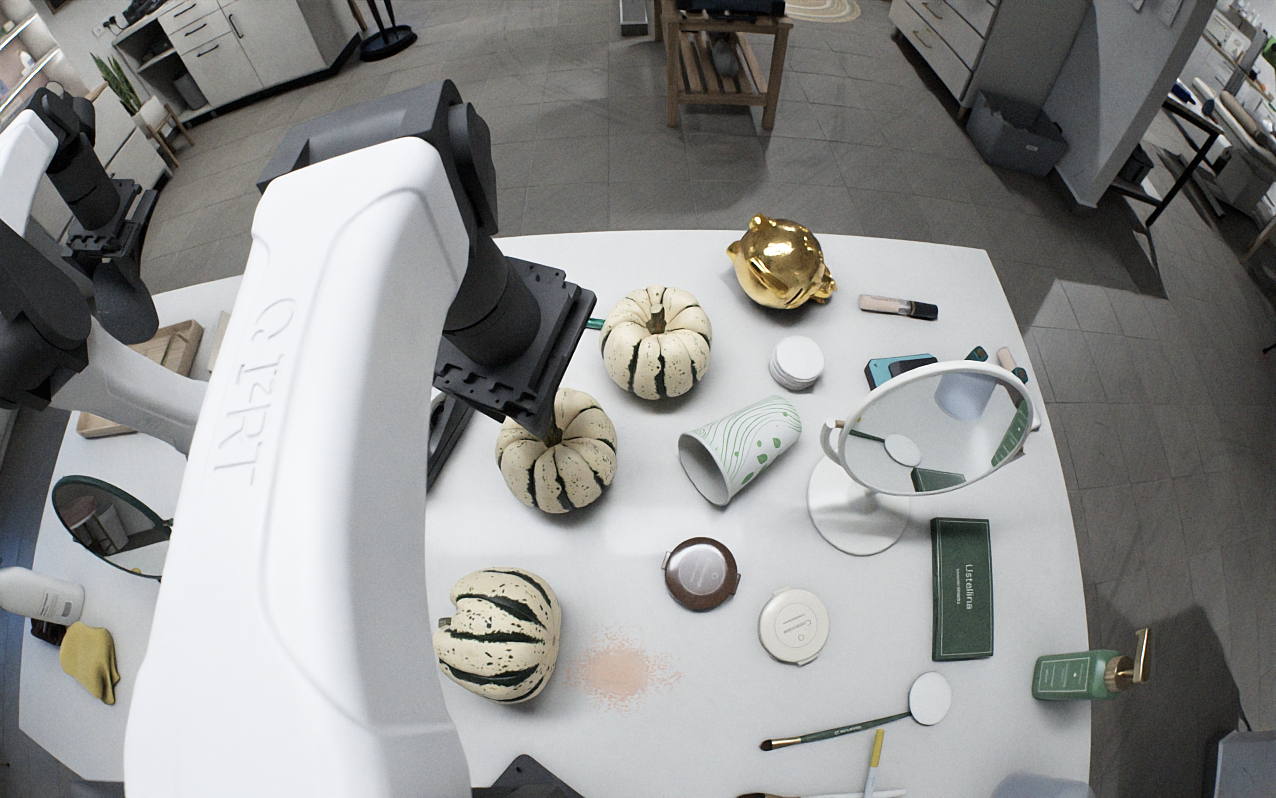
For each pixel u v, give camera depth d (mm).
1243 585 879
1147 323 1367
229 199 2073
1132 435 1203
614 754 432
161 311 734
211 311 711
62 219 1568
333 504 89
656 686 455
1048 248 1542
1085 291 1449
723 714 438
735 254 572
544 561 513
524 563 514
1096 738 864
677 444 551
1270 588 822
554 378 335
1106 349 1343
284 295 112
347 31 2476
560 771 429
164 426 372
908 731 405
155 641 74
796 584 480
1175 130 2027
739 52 2152
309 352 104
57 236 1558
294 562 81
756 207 1679
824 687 436
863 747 406
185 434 403
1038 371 1339
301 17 2022
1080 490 1168
